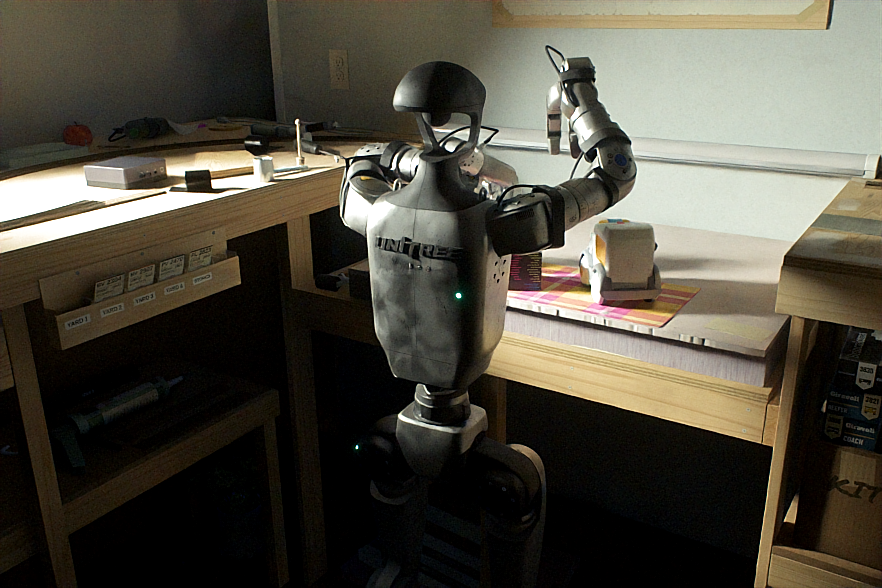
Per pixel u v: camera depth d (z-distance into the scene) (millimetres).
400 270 1234
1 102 2274
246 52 2971
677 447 2199
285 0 2483
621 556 2213
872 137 1738
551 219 1228
